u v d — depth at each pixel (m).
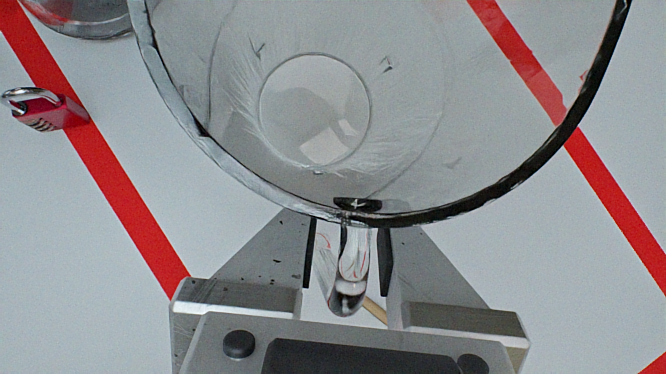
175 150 0.443
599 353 0.467
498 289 0.463
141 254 0.429
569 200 0.482
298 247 0.143
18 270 0.416
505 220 0.472
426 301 0.126
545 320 0.465
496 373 0.096
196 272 0.433
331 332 0.101
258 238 0.146
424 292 0.130
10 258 0.416
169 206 0.437
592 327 0.470
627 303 0.477
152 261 0.429
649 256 0.485
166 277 0.429
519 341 0.114
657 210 0.492
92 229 0.427
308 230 0.153
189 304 0.112
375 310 0.437
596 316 0.471
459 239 0.465
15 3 0.442
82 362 0.413
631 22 0.514
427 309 0.119
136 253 0.429
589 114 0.496
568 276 0.473
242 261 0.134
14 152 0.427
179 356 0.118
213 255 0.436
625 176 0.493
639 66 0.509
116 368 0.416
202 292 0.116
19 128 0.430
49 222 0.423
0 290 0.412
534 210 0.477
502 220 0.472
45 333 0.413
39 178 0.427
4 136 0.427
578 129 0.492
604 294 0.475
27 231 0.420
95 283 0.422
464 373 0.093
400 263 0.142
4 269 0.415
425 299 0.127
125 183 0.434
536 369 0.458
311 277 0.444
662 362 0.473
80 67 0.442
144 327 0.422
